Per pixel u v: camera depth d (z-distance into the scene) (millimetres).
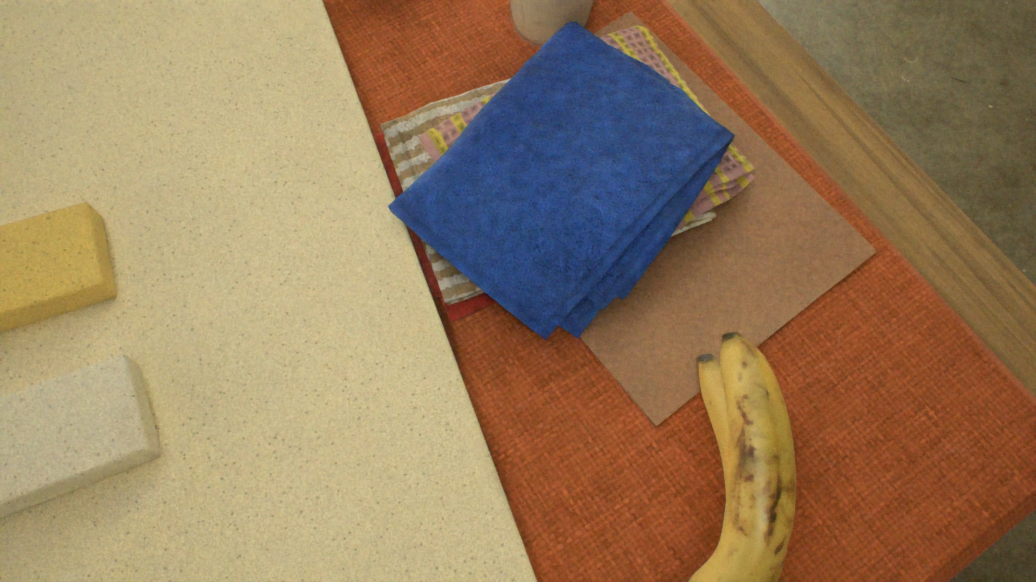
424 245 619
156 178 611
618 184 594
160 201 603
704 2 785
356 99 644
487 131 607
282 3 681
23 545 505
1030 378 640
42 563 501
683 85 668
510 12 730
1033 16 1879
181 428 537
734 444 511
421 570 505
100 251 567
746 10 782
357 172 617
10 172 610
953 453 580
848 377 600
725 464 548
